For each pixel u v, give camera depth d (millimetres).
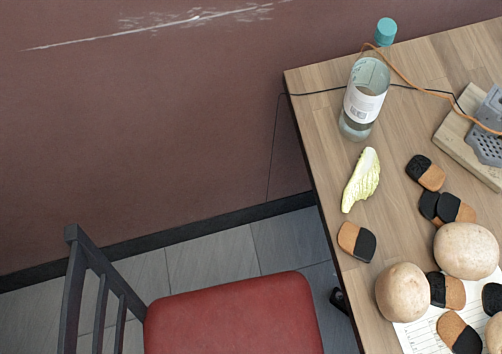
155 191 1373
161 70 1029
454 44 1041
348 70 1007
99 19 895
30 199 1243
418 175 896
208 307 1092
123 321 961
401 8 1095
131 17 909
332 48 1127
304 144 934
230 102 1169
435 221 868
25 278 1531
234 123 1236
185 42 989
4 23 854
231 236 1665
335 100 976
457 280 826
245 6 963
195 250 1640
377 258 846
